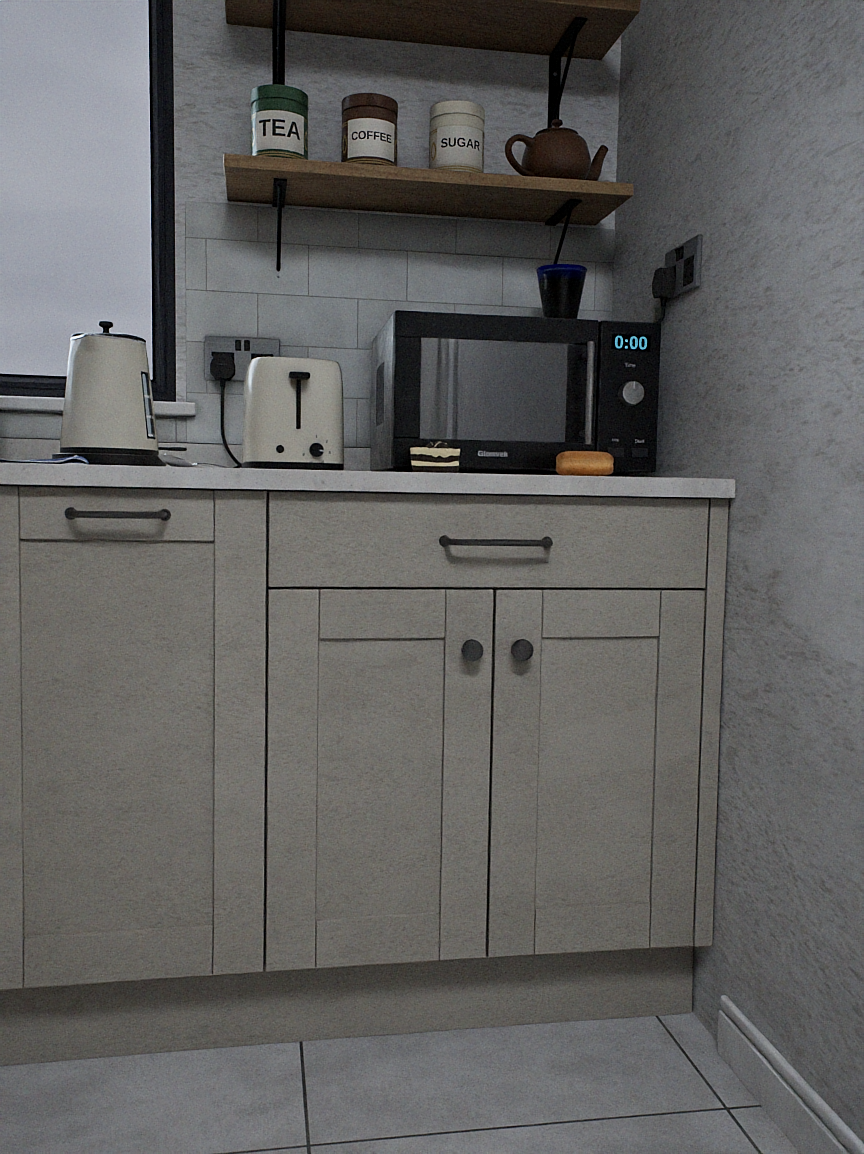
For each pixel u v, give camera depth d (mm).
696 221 1772
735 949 1618
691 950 1763
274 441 1698
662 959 1755
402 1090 1529
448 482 1534
